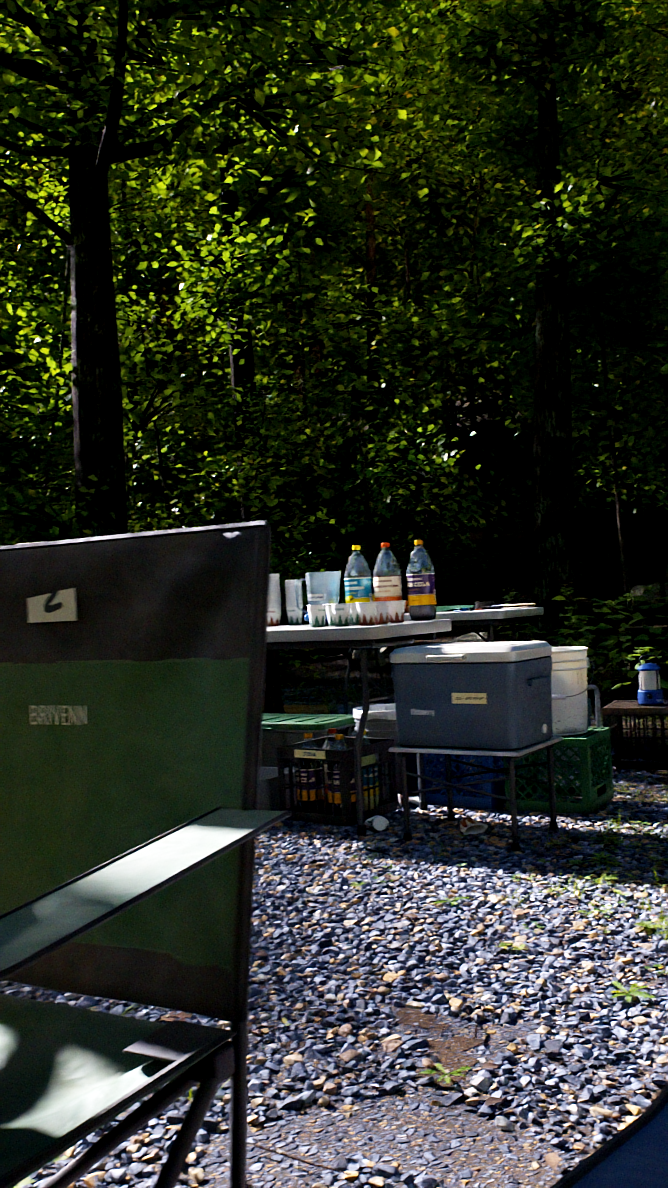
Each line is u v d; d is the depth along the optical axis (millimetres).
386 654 13104
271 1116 1737
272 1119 1734
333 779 3989
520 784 4030
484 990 2232
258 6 8067
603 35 11539
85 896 774
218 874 1000
